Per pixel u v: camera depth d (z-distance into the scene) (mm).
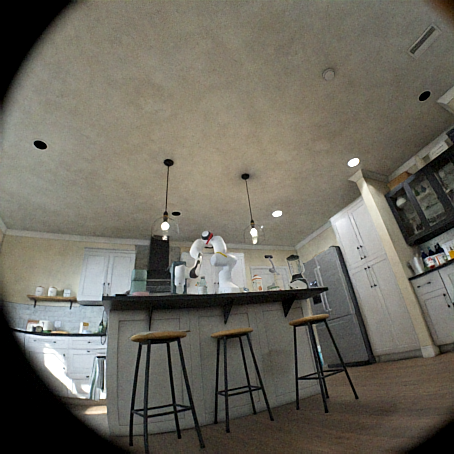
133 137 2510
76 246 3915
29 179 2676
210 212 4059
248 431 1377
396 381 1875
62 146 2400
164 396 1622
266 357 2105
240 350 2049
